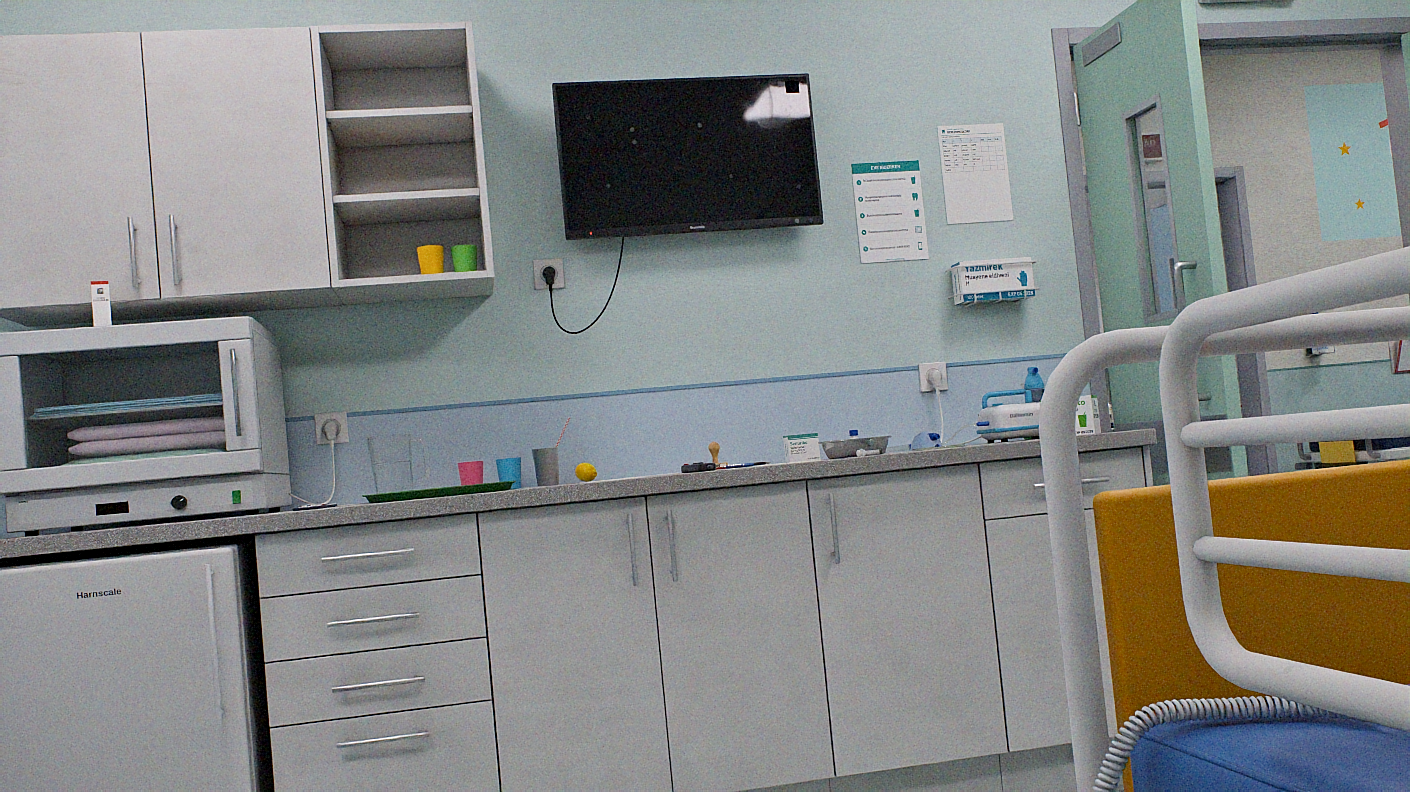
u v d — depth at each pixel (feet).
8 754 8.812
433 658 9.580
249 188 10.346
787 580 10.107
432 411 11.563
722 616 9.996
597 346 11.872
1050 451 3.763
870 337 12.357
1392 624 3.912
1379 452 18.790
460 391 11.620
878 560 10.252
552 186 11.891
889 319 12.403
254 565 10.032
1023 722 10.387
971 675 10.332
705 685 9.937
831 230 12.354
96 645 8.957
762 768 9.977
